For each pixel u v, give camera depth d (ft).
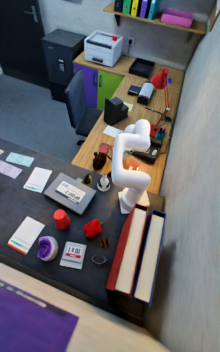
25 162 3.462
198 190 1.982
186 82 5.993
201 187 1.932
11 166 3.383
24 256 2.560
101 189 3.253
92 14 6.949
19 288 1.234
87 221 2.926
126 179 2.383
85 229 2.658
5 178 3.234
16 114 8.442
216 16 4.506
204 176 1.955
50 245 2.440
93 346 0.740
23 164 3.432
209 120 2.427
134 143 2.663
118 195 3.243
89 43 6.514
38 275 2.282
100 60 6.749
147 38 6.938
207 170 1.933
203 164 2.100
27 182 3.221
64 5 7.038
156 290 2.176
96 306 2.159
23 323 0.648
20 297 1.001
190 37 6.055
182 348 1.295
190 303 1.390
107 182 3.148
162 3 6.011
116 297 2.385
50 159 3.560
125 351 0.869
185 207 2.186
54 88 8.699
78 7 6.928
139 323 2.103
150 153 4.368
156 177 4.217
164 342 1.570
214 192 1.621
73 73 7.727
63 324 0.852
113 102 4.573
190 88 4.807
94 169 4.189
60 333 0.713
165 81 4.406
